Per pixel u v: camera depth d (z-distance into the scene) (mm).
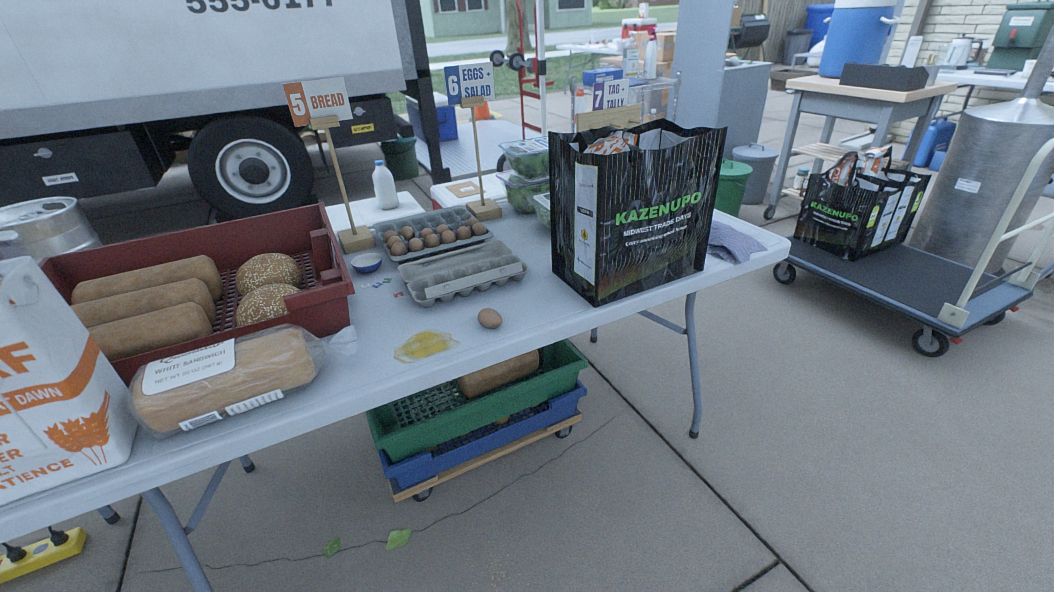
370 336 1021
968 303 1919
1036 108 2050
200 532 1443
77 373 689
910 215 2295
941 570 1244
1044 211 3090
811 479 1493
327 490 1548
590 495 1484
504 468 1587
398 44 3404
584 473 1554
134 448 783
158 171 3299
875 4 2475
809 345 2053
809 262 2267
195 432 807
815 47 9009
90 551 1409
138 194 4388
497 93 8249
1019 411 1684
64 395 673
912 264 2200
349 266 1309
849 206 2186
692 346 1516
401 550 1363
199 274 1110
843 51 2630
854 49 2597
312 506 1500
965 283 2040
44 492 717
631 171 939
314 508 1494
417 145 5265
